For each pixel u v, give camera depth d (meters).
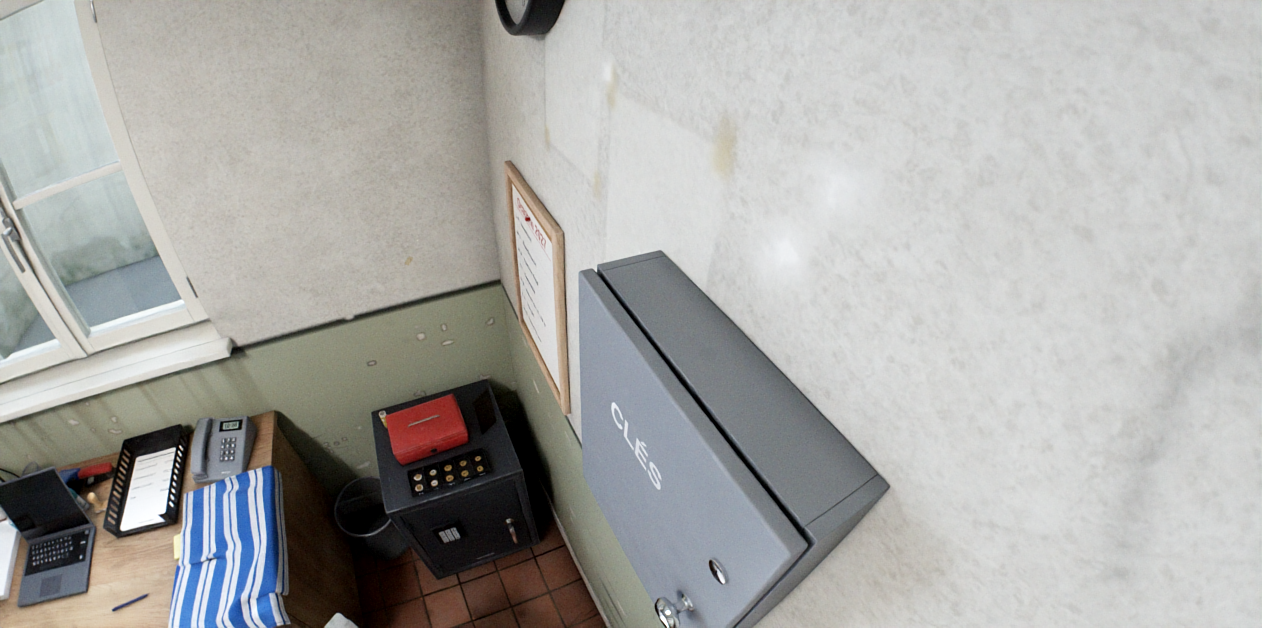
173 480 0.916
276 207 0.971
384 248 1.197
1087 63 0.120
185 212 0.836
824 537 0.235
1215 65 0.078
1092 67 0.119
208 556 0.808
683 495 0.334
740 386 0.326
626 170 0.492
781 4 0.250
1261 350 0.079
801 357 0.319
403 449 1.274
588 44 0.500
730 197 0.349
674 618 0.359
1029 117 0.149
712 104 0.338
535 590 1.561
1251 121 0.071
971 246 0.190
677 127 0.387
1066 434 0.158
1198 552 0.097
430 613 1.421
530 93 0.739
